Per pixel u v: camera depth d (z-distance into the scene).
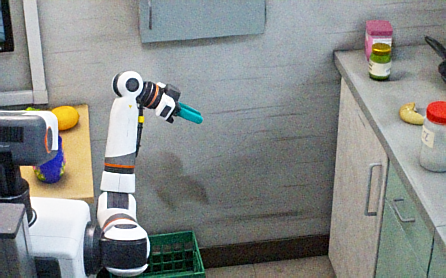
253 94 2.949
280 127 3.033
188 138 2.999
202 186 3.111
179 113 2.242
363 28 2.881
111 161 2.165
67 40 2.742
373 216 2.678
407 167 2.320
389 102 2.613
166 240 3.187
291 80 2.943
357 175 2.818
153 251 3.230
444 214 2.142
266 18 2.810
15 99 2.796
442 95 2.648
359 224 2.840
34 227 1.784
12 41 2.633
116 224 1.865
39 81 2.776
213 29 2.703
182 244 3.210
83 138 2.687
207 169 3.077
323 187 3.196
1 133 1.670
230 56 2.862
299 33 2.856
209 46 2.831
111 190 2.167
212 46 2.833
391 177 2.473
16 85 2.795
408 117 2.505
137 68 2.832
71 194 2.440
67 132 2.718
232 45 2.842
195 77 2.882
